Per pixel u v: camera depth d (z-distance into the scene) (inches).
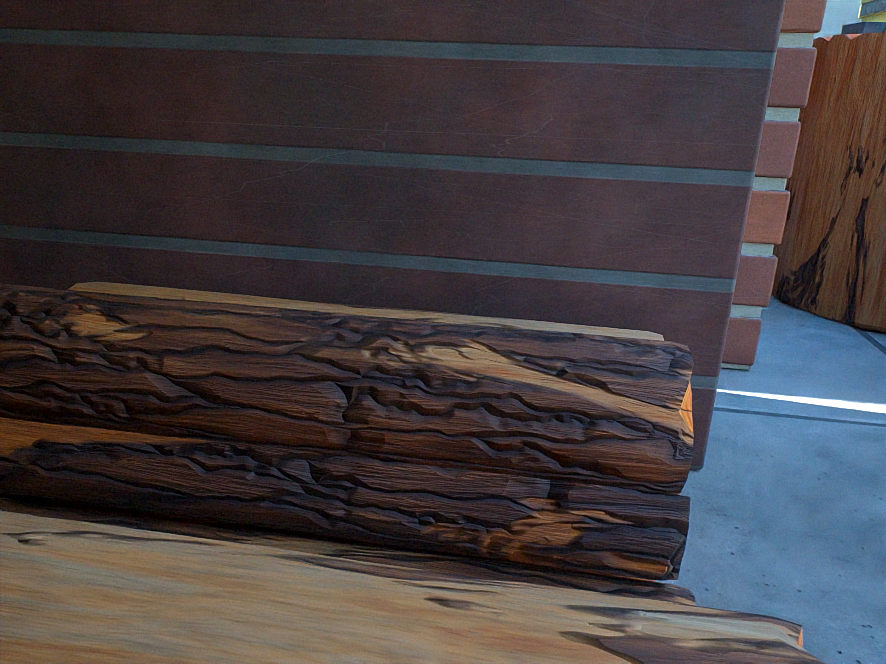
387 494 11.98
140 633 6.51
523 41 18.78
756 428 24.92
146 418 13.57
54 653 6.41
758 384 28.74
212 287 22.48
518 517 11.67
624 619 6.69
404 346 13.02
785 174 27.26
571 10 18.36
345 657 6.30
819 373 30.12
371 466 12.00
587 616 6.72
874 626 15.68
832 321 37.39
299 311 14.10
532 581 12.12
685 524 11.29
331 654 6.31
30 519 8.11
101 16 20.38
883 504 20.48
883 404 27.26
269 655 6.32
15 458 12.98
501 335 13.21
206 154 21.15
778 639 6.50
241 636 6.44
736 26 17.87
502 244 20.55
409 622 6.55
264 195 21.25
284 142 20.66
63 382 13.58
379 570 7.45
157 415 13.48
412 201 20.58
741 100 18.37
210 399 13.16
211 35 20.05
